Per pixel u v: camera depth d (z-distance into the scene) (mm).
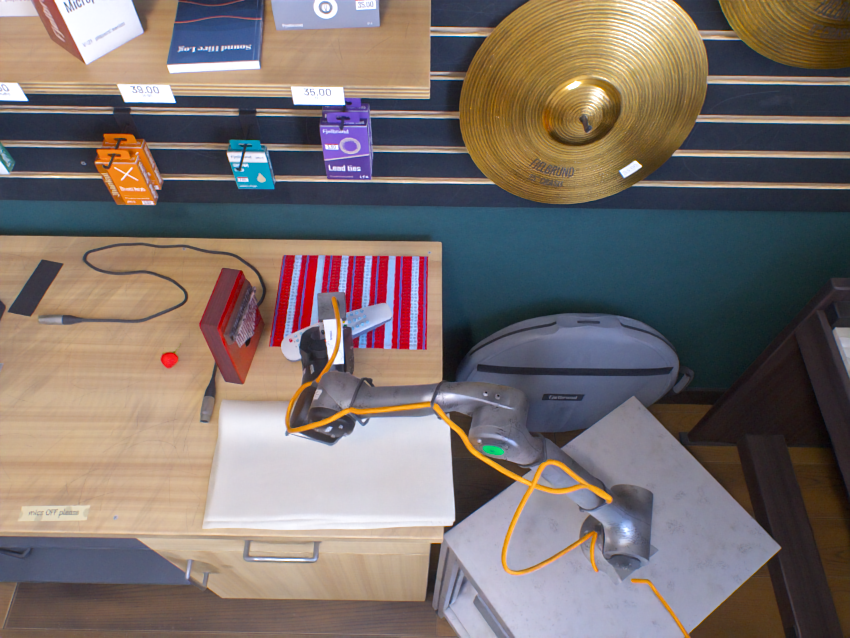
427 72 764
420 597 1603
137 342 1219
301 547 1180
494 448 782
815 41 902
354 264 1313
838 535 1825
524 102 1010
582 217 1325
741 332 1692
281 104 1073
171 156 1174
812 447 1957
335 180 1222
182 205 1312
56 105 1082
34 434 1122
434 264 1317
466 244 1404
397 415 822
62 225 1370
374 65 771
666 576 1062
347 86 753
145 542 1166
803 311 1378
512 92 1001
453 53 987
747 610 1722
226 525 1037
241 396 1161
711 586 1054
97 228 1377
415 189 1237
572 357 1572
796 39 900
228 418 1109
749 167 1176
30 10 812
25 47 786
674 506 1122
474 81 996
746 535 1097
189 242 1344
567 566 1069
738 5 868
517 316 1643
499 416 777
